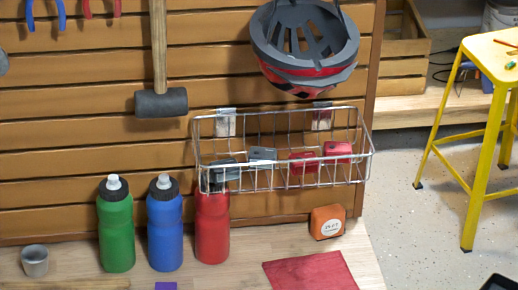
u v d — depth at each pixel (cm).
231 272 233.8
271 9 193.3
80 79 214.2
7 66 202.9
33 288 223.9
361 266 236.4
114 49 212.9
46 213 233.2
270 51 189.6
